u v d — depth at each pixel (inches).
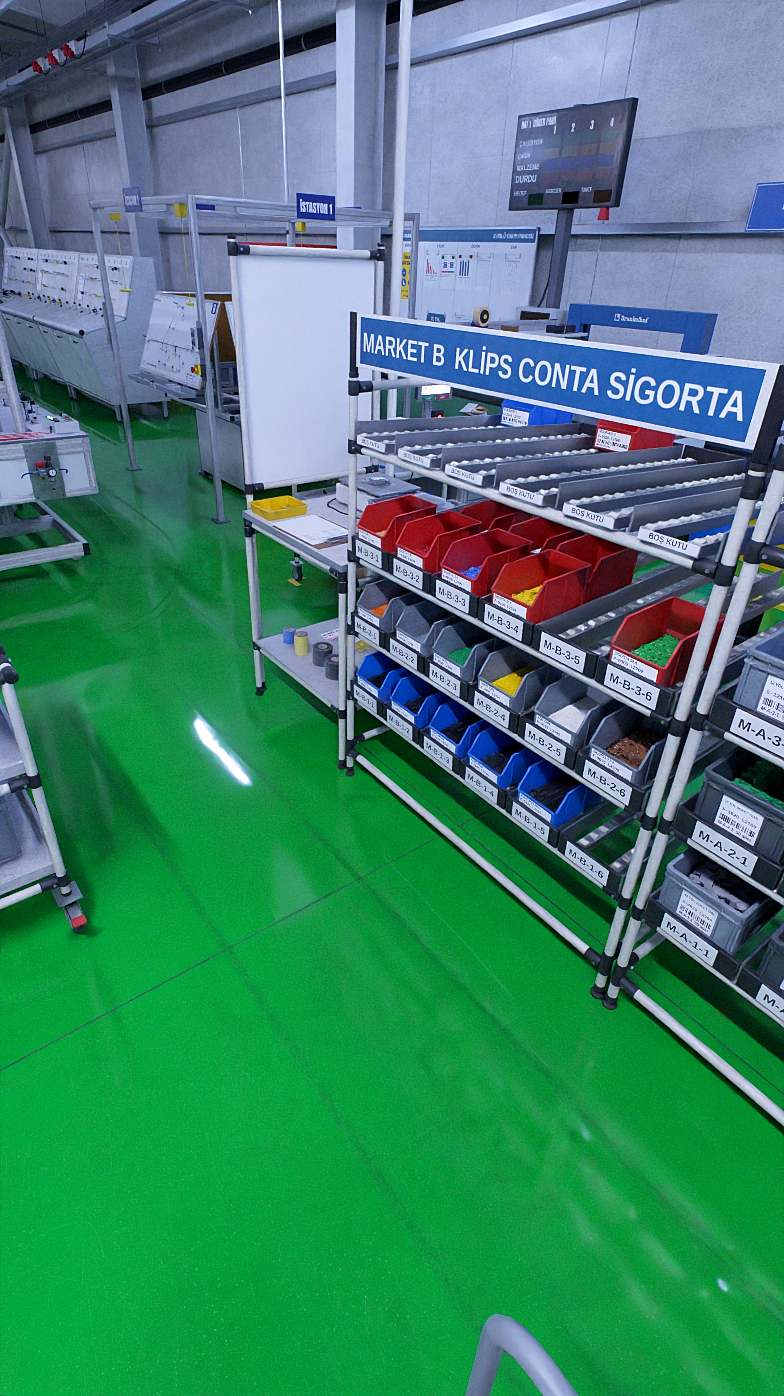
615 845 103.39
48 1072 72.54
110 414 357.82
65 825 103.25
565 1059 75.39
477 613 78.52
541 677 79.82
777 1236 62.61
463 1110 70.54
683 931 68.00
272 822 105.13
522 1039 77.13
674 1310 57.97
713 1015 80.48
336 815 106.90
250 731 125.02
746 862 60.25
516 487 68.13
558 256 211.00
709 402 52.09
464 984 82.68
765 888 60.00
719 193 199.52
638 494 68.90
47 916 89.20
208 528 216.36
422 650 89.09
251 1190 64.05
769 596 79.94
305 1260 59.82
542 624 72.50
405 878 96.47
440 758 92.06
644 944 80.06
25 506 228.04
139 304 322.01
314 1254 60.19
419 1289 58.44
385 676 105.15
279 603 171.51
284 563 193.93
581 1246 61.34
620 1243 61.64
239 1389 53.18
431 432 83.61
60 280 381.85
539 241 248.10
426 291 287.34
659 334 224.06
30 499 159.32
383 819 106.48
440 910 91.93
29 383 426.38
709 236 204.62
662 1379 54.49
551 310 211.37
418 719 95.07
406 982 82.65
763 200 186.14
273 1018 78.25
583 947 81.38
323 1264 59.63
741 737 57.32
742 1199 64.90
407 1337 55.91
